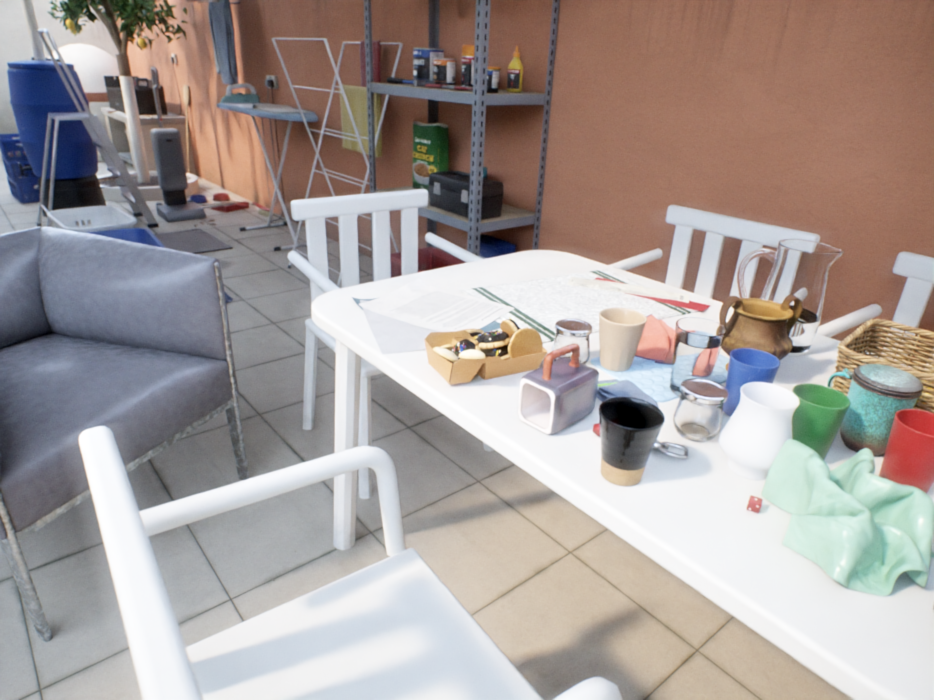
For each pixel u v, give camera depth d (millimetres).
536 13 2580
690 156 2208
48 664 1356
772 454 816
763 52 1934
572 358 966
